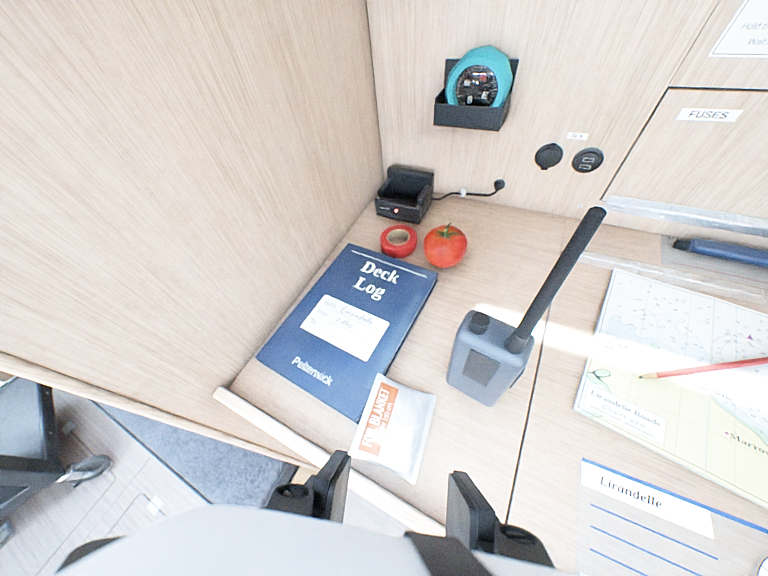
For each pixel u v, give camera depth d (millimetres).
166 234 254
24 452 1030
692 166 358
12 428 1092
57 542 1019
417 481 291
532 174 456
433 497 282
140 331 260
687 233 417
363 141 491
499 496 275
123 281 236
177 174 247
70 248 201
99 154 199
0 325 183
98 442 1213
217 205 289
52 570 972
